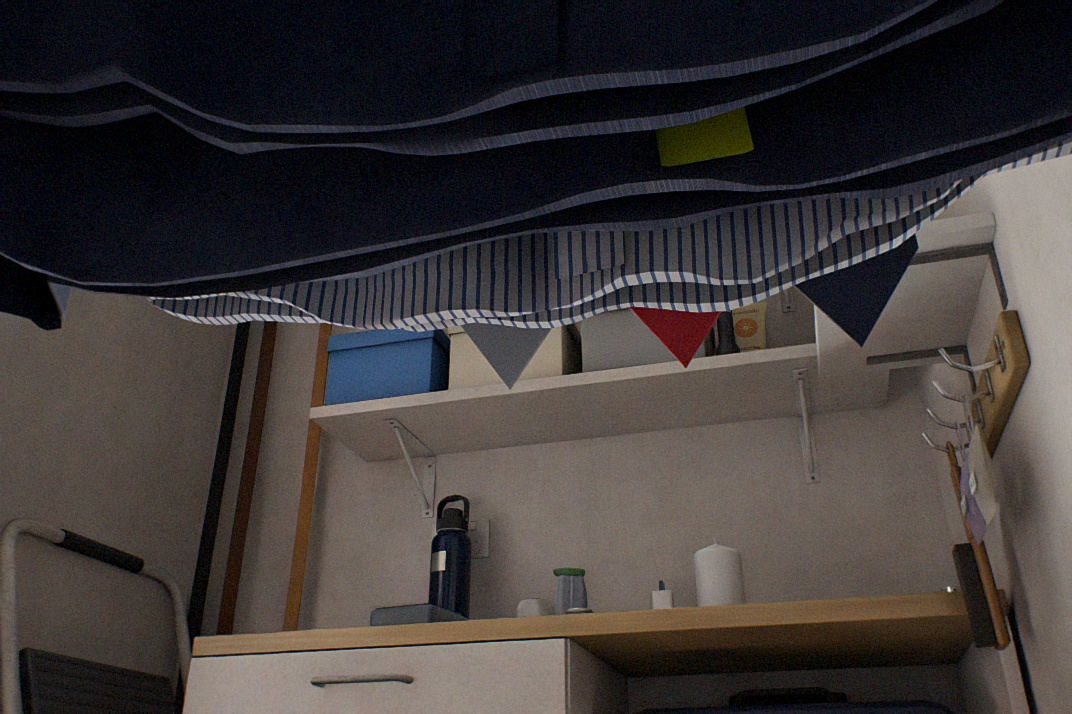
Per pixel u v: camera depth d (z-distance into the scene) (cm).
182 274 37.1
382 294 41.7
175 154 40.4
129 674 157.4
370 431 172.9
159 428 184.8
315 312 42.7
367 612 173.7
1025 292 86.1
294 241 35.5
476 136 29.5
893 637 121.8
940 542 150.2
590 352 159.0
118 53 33.0
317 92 30.5
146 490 178.7
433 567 162.5
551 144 32.6
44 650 150.3
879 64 31.2
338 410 166.4
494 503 176.0
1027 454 93.4
